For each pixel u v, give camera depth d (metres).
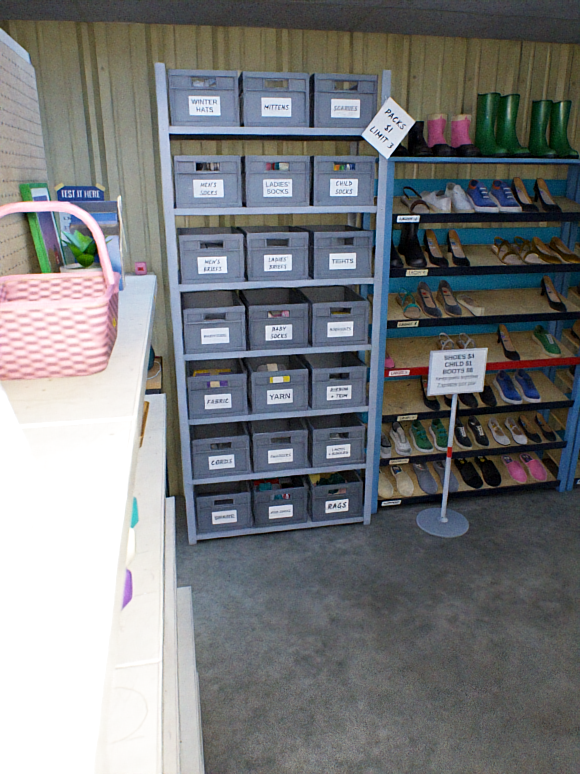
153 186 2.896
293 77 2.394
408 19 2.593
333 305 2.745
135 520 1.009
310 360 3.247
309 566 2.841
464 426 3.500
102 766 0.284
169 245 2.505
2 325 0.720
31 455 0.552
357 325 2.810
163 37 2.690
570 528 3.132
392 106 2.481
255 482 3.298
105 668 0.317
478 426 3.385
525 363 3.155
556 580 2.726
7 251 1.056
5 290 0.902
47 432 0.602
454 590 2.667
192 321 2.650
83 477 0.511
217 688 2.154
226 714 2.048
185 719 1.453
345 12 2.484
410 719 2.024
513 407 3.232
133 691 0.709
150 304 1.213
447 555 2.917
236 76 2.344
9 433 0.471
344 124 2.489
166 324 3.133
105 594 0.367
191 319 2.646
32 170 1.288
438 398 3.295
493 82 3.039
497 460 3.636
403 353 3.200
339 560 2.885
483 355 2.893
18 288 0.923
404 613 2.528
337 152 3.002
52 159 2.766
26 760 0.259
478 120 2.912
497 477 3.472
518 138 3.166
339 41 2.831
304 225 2.998
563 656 2.286
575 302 3.563
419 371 3.049
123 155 2.823
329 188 2.573
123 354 0.870
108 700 0.318
